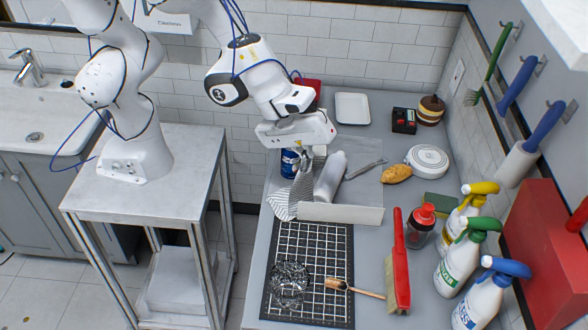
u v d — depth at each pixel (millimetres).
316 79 1494
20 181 1527
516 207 842
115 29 898
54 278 1953
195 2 807
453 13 1365
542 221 730
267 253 1057
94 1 843
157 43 1034
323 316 941
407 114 1428
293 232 1100
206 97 1704
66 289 1917
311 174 1060
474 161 1177
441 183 1253
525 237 802
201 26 1474
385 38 1449
